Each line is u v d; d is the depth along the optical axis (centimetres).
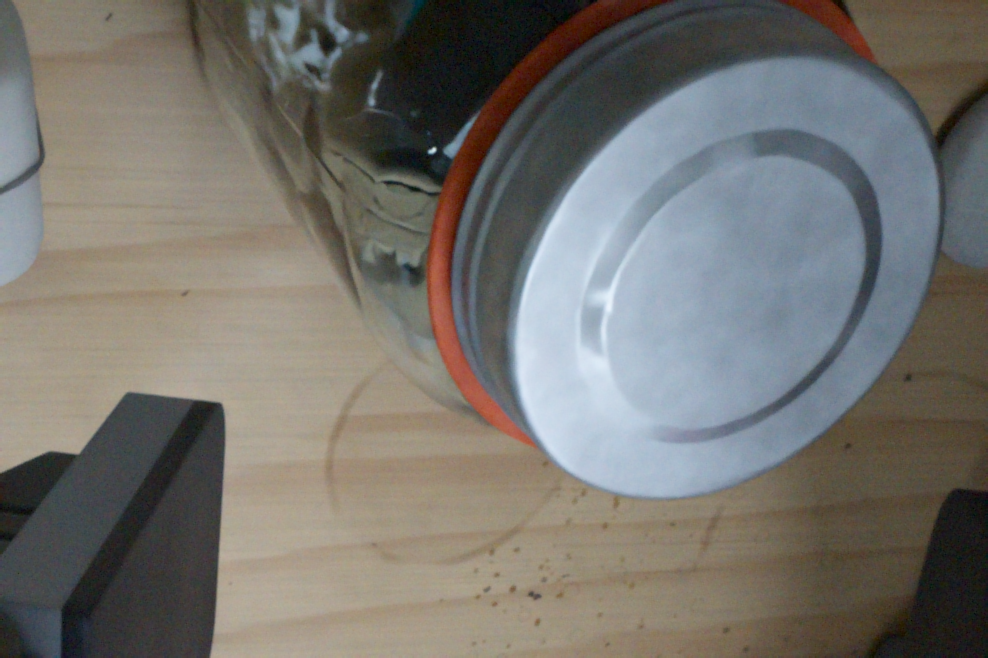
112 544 8.9
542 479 47.9
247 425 44.9
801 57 22.7
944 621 10.0
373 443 46.1
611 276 23.9
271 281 42.6
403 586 49.2
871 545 51.9
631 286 24.0
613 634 51.9
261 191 41.2
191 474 10.4
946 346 48.1
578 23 24.1
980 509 9.7
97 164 40.0
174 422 10.7
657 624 52.0
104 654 8.6
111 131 39.6
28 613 8.2
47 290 41.6
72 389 43.3
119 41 38.4
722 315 24.6
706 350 24.9
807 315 24.9
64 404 43.5
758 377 25.4
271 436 45.3
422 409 45.8
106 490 9.6
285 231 41.9
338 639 49.8
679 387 25.2
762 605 52.4
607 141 22.8
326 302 43.3
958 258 45.5
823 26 24.2
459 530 48.4
